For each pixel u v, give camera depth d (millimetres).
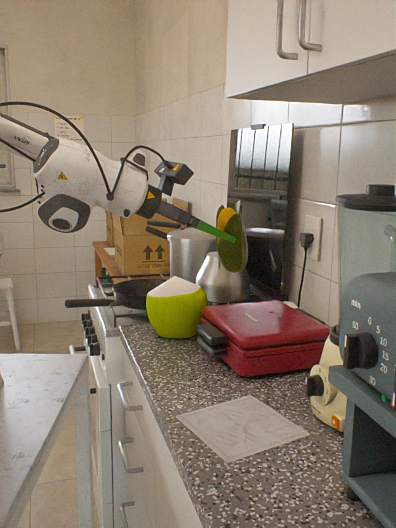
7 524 747
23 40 3694
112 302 1455
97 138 3970
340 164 1315
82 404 1336
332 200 1359
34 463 876
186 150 2673
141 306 1472
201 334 1124
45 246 4016
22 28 3677
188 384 1026
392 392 550
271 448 807
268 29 984
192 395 980
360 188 1238
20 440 937
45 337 3805
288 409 932
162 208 933
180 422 881
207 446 810
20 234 3944
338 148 1320
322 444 821
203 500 683
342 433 854
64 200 894
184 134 2695
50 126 3854
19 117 3780
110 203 904
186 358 1157
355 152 1250
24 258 3987
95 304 1412
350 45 732
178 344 1241
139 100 3851
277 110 1644
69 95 3856
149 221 1959
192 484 717
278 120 1640
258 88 1041
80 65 3837
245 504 677
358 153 1239
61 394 1117
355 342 577
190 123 2580
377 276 616
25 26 3680
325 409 870
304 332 1071
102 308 1600
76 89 3862
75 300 1368
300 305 1556
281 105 1616
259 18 1020
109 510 1517
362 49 706
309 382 869
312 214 1462
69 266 4101
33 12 3677
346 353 579
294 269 1583
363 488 678
